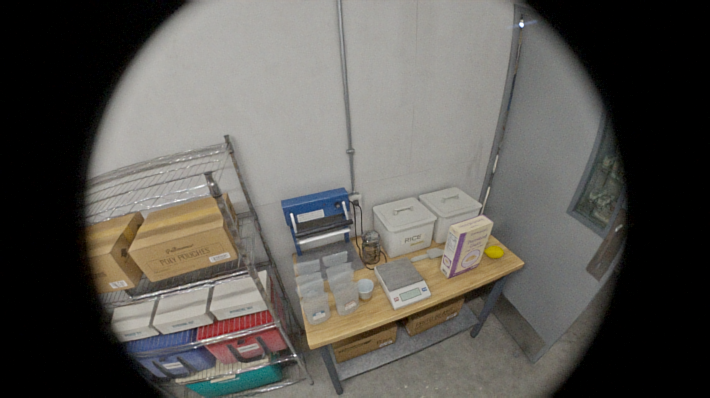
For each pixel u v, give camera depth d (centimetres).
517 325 158.3
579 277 108.1
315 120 103.7
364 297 105.5
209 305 103.5
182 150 91.5
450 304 147.5
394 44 96.4
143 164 82.8
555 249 121.2
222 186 105.4
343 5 82.6
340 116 106.4
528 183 131.5
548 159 115.5
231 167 102.4
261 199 115.3
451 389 142.4
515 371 145.5
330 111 103.7
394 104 111.4
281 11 77.5
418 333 153.6
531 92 115.0
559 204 114.4
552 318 127.8
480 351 161.2
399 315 102.8
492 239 137.5
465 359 157.8
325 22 84.2
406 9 89.7
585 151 94.7
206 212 85.7
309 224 132.7
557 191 114.2
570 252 112.1
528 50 108.1
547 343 132.5
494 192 160.3
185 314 95.7
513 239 151.3
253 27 77.5
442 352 163.9
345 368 138.8
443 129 127.9
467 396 137.4
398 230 118.8
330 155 114.9
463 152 141.3
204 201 93.0
